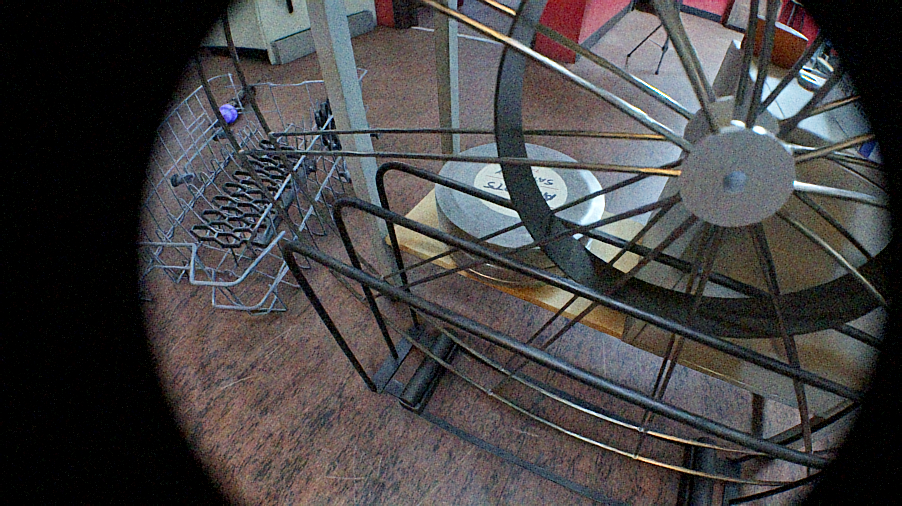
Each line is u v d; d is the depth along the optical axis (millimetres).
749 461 545
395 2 1967
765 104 180
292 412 537
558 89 1567
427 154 256
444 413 569
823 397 373
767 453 196
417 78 1519
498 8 205
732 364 403
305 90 1370
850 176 210
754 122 151
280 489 454
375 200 508
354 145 427
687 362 437
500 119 219
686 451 545
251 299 674
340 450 509
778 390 400
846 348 310
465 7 2675
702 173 179
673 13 170
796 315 240
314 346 623
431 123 1235
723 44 2887
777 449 194
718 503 497
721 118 197
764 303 266
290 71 1517
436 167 1049
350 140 424
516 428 564
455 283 757
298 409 542
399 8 1987
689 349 417
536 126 1291
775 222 262
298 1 1540
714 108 195
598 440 561
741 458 519
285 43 1540
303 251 271
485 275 504
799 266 278
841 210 229
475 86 1503
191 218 811
